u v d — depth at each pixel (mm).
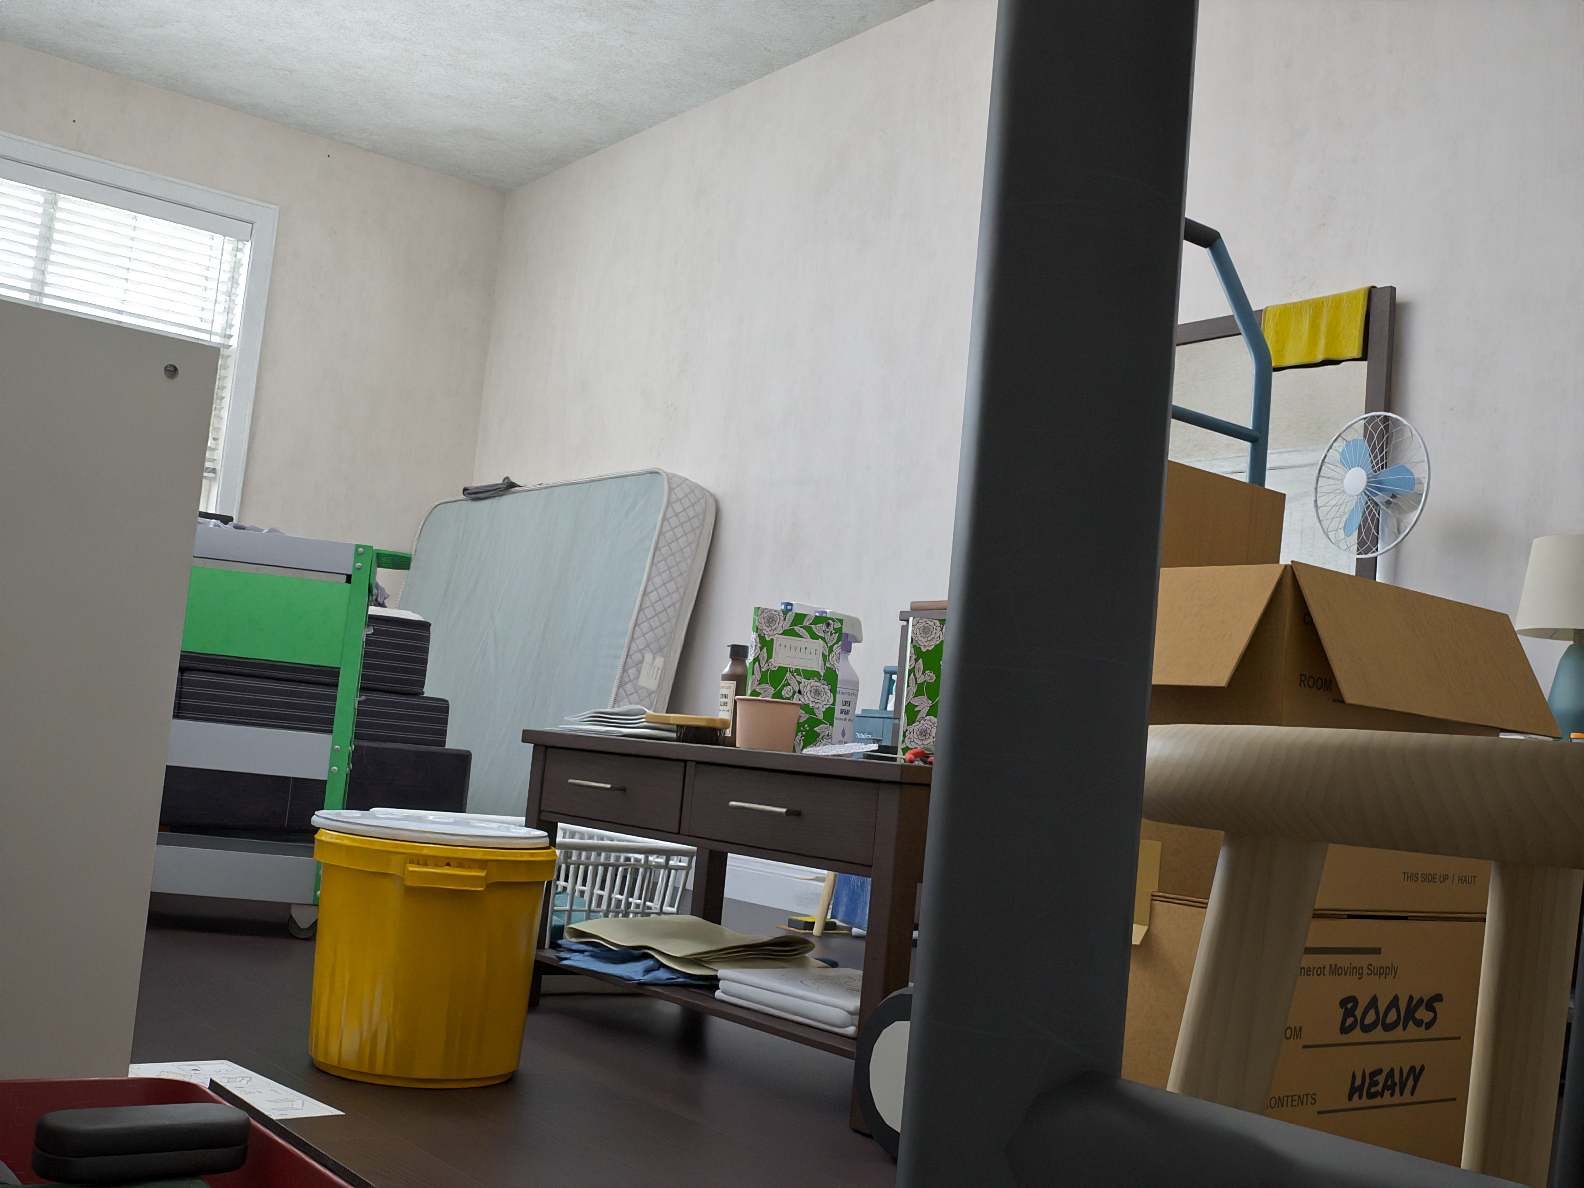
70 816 1550
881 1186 1766
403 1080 2017
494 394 7006
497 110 6234
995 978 183
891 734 3976
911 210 4954
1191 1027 497
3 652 1517
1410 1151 1721
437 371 6975
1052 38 195
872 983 2026
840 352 5136
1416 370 3518
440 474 6974
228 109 6460
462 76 5936
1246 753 425
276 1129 1298
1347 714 1662
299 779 4273
